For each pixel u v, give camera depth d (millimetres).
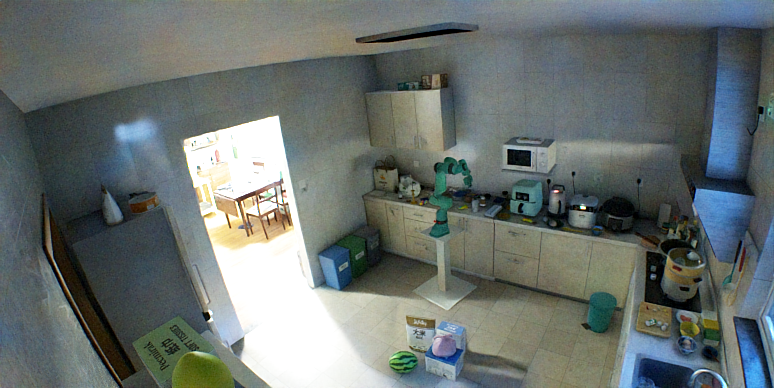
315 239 4019
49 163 1863
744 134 1467
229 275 4538
